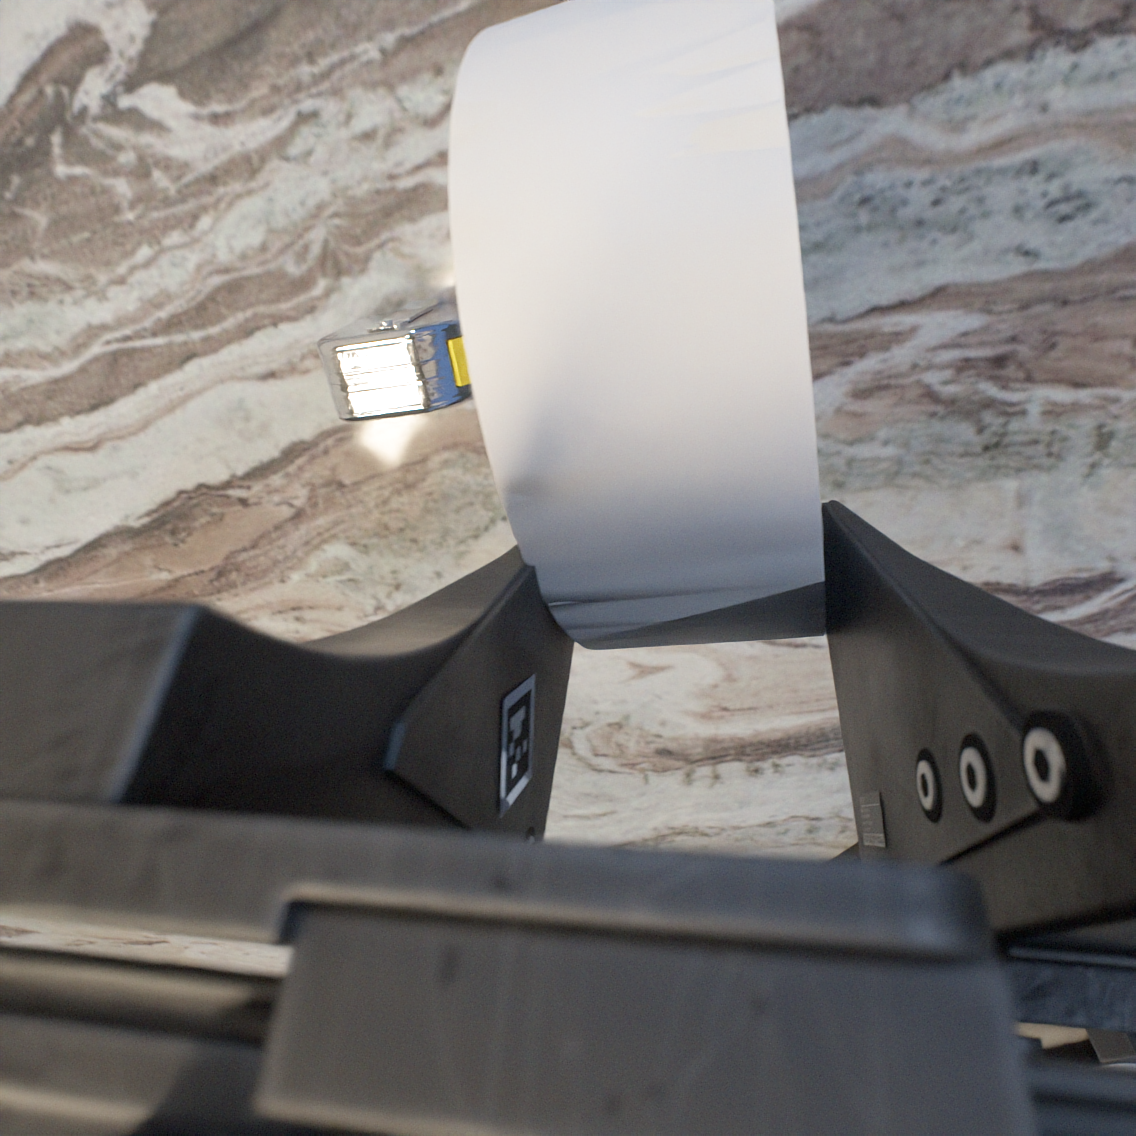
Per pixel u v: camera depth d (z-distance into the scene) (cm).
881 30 24.8
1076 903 5.5
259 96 28.6
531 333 9.5
